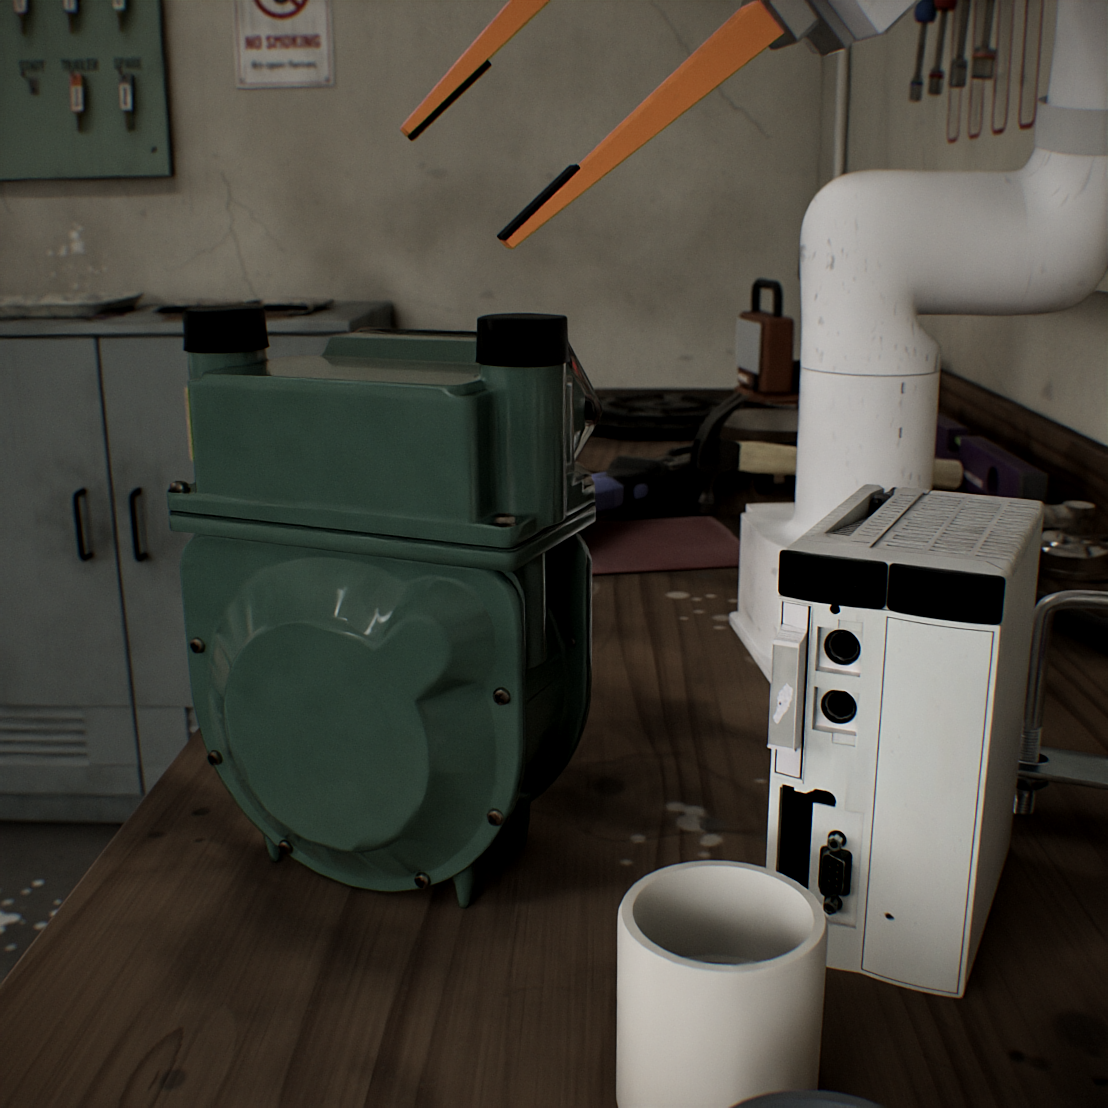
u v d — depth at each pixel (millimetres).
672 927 379
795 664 405
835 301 669
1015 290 663
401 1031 403
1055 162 648
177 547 2230
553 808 556
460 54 2423
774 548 710
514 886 492
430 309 2555
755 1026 329
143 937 455
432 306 2553
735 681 706
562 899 482
